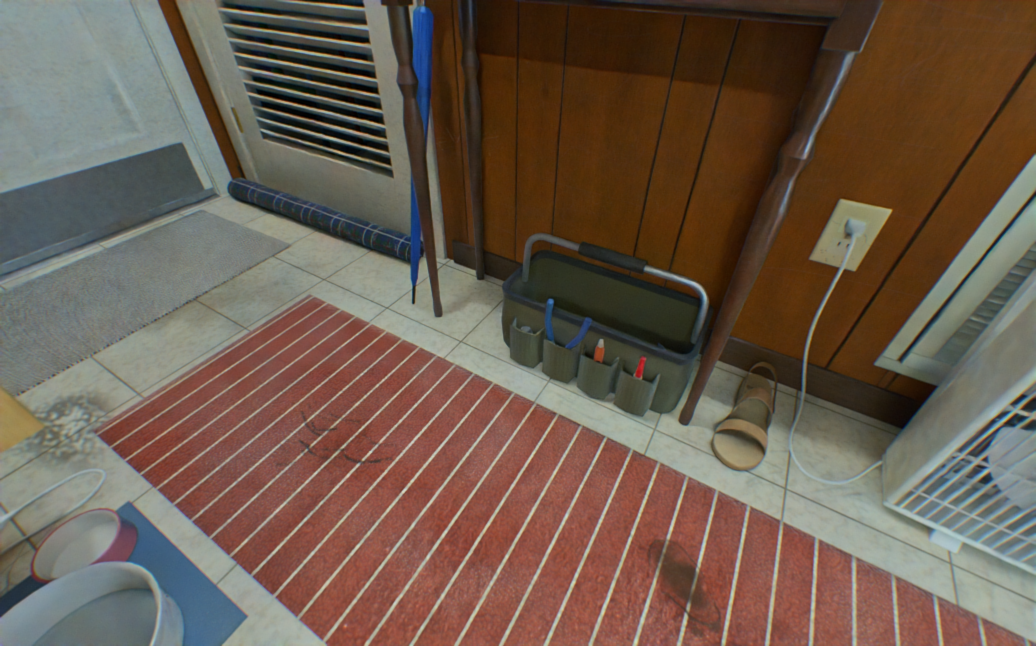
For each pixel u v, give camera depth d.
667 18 0.689
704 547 0.667
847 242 0.724
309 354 0.962
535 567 0.641
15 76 1.071
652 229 0.897
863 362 0.824
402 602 0.603
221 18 1.221
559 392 0.901
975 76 0.556
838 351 0.838
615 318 1.023
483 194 1.076
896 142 0.629
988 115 0.569
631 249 0.947
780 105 0.675
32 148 1.140
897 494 0.680
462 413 0.849
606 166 0.874
